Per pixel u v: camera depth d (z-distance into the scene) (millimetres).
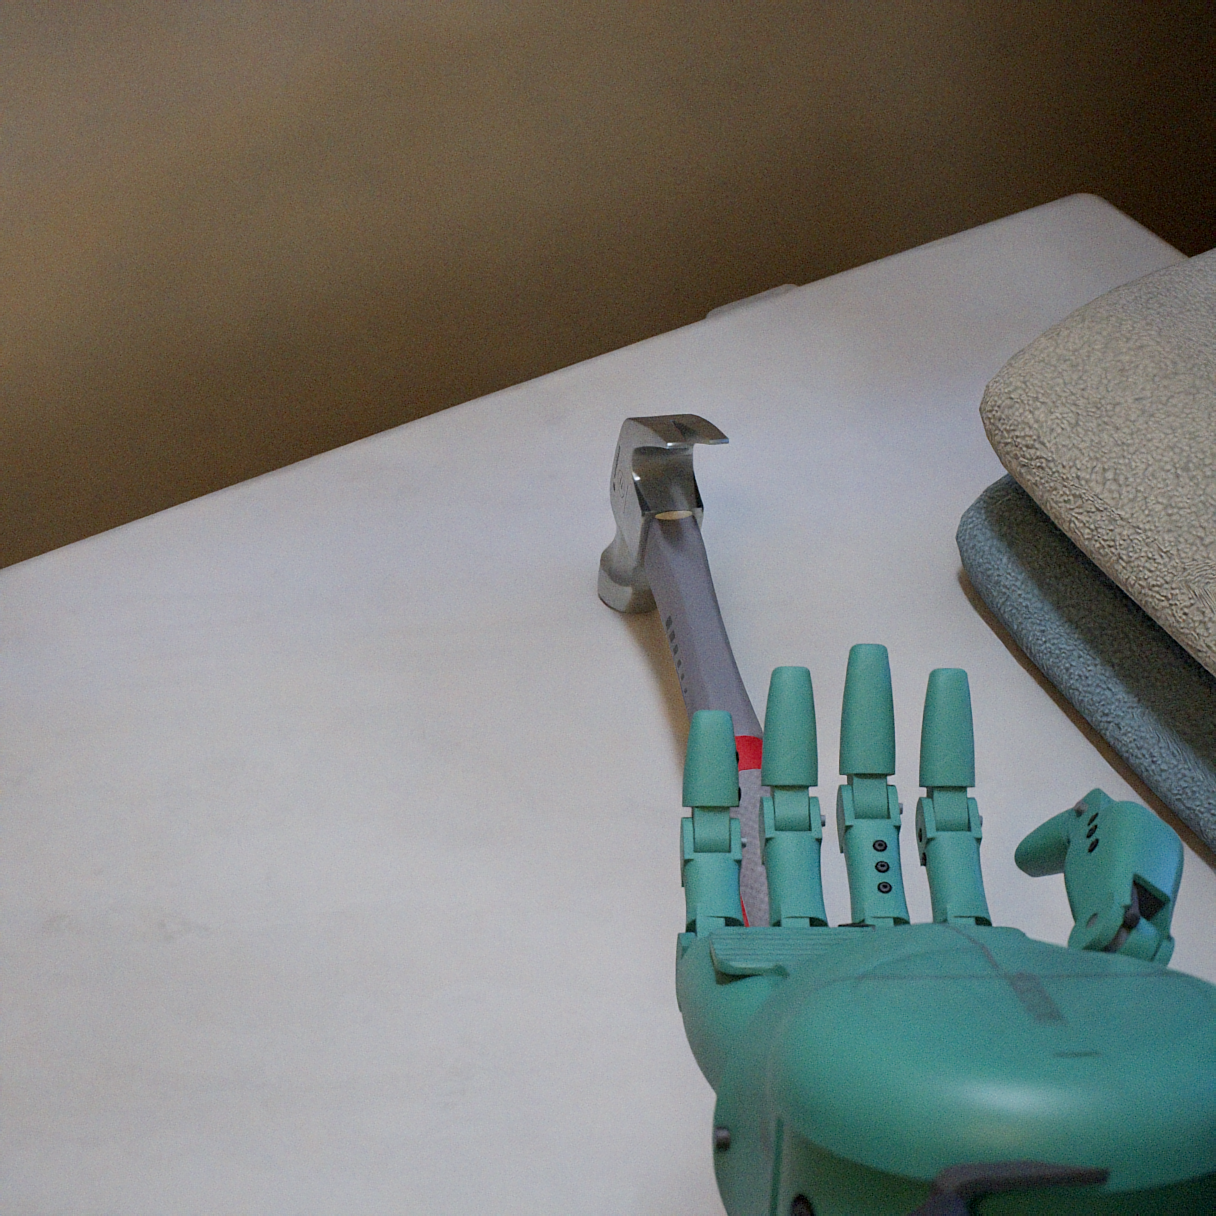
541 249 1043
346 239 978
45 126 862
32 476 964
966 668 819
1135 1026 283
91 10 841
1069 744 785
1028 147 1185
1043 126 1181
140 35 860
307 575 870
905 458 921
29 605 859
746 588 858
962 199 1181
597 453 927
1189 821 735
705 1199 639
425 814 768
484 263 1029
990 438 789
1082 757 780
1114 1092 264
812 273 1153
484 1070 680
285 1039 691
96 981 711
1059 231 1065
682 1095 670
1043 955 320
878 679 519
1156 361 759
